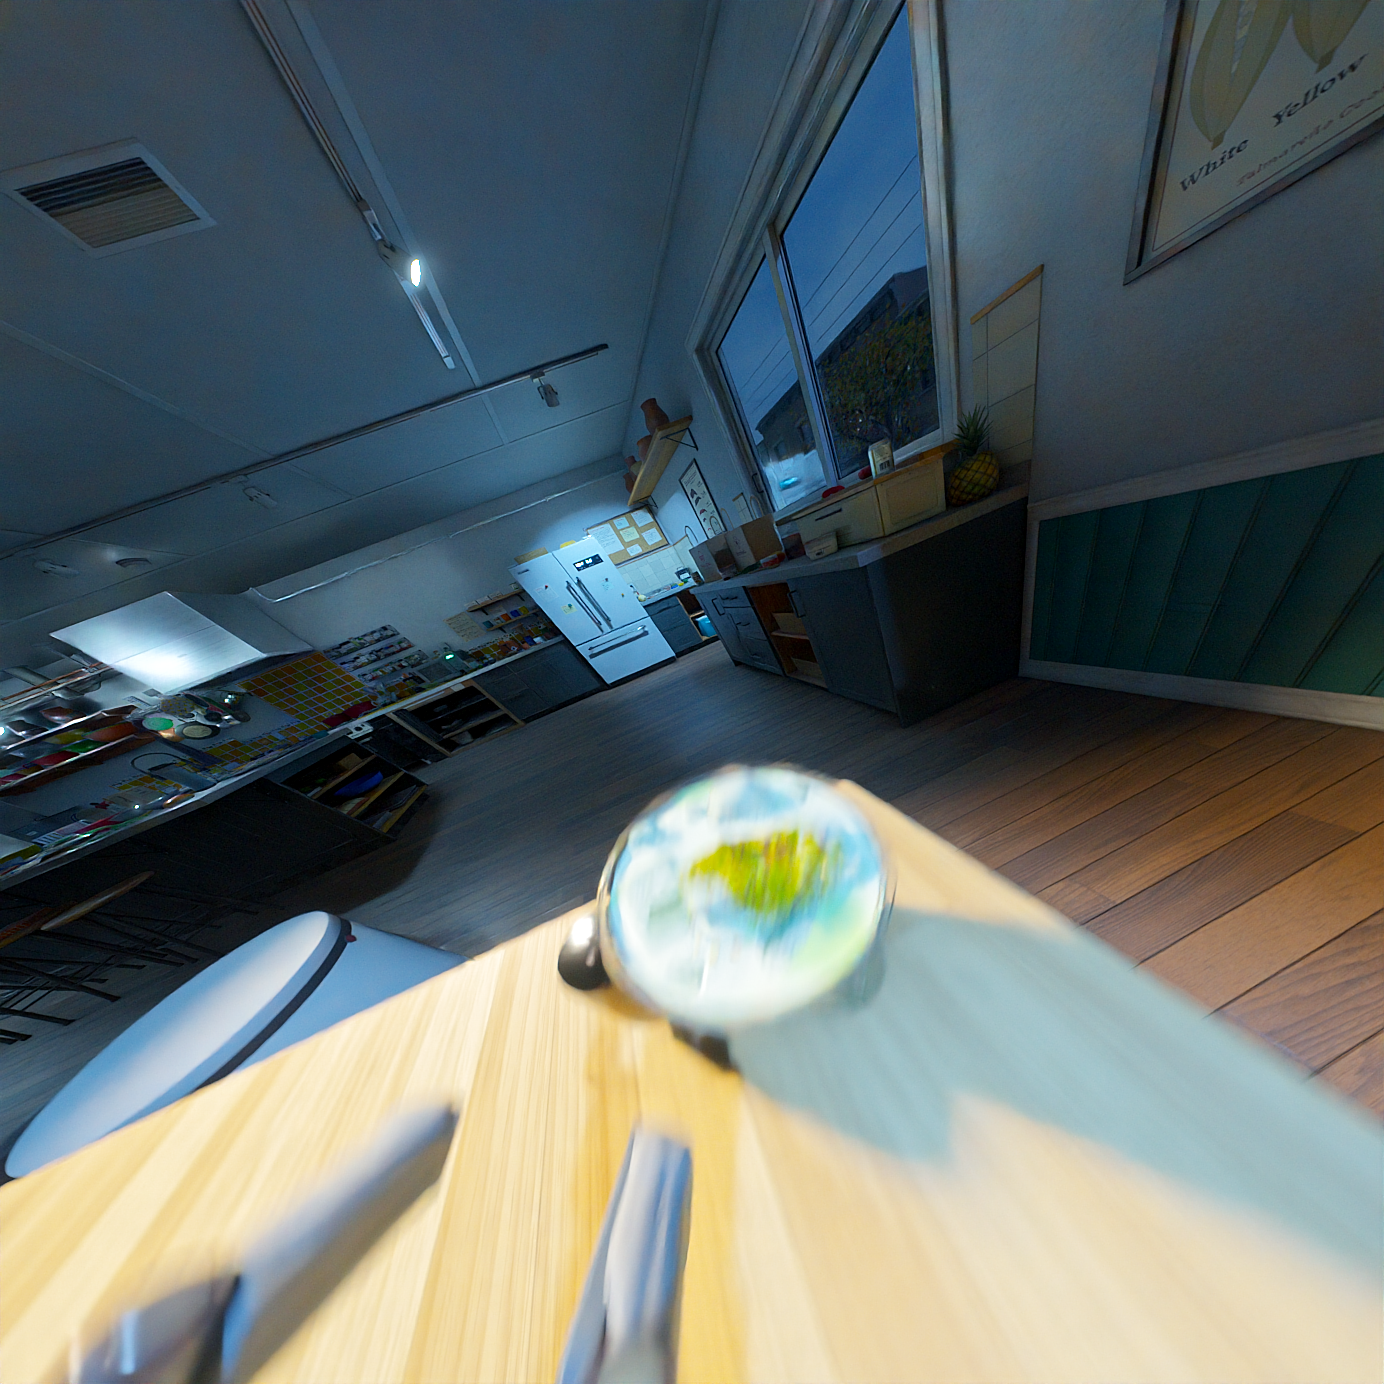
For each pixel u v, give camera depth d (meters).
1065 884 0.748
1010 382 0.918
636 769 1.961
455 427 2.111
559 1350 0.099
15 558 1.751
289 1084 0.204
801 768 1.430
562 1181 0.128
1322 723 0.850
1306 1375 0.068
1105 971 0.125
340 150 0.891
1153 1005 0.115
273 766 1.933
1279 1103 0.093
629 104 1.023
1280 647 0.836
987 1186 0.097
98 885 1.905
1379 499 0.630
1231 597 0.847
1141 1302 0.078
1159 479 0.817
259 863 2.111
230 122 0.789
